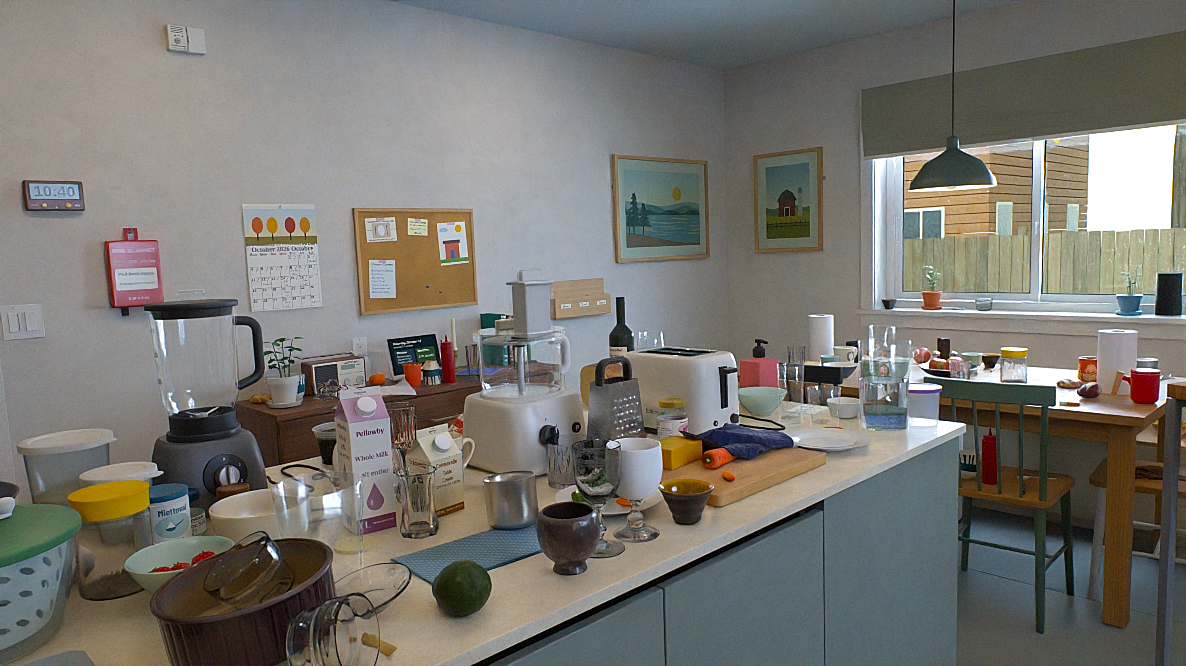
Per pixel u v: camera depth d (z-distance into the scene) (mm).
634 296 4771
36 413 2728
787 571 1395
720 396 1843
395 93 3605
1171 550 1977
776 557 1368
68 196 2738
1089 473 3621
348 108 3453
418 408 3265
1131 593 2999
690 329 5155
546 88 4215
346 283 3489
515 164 4099
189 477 1380
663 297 4955
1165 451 1964
